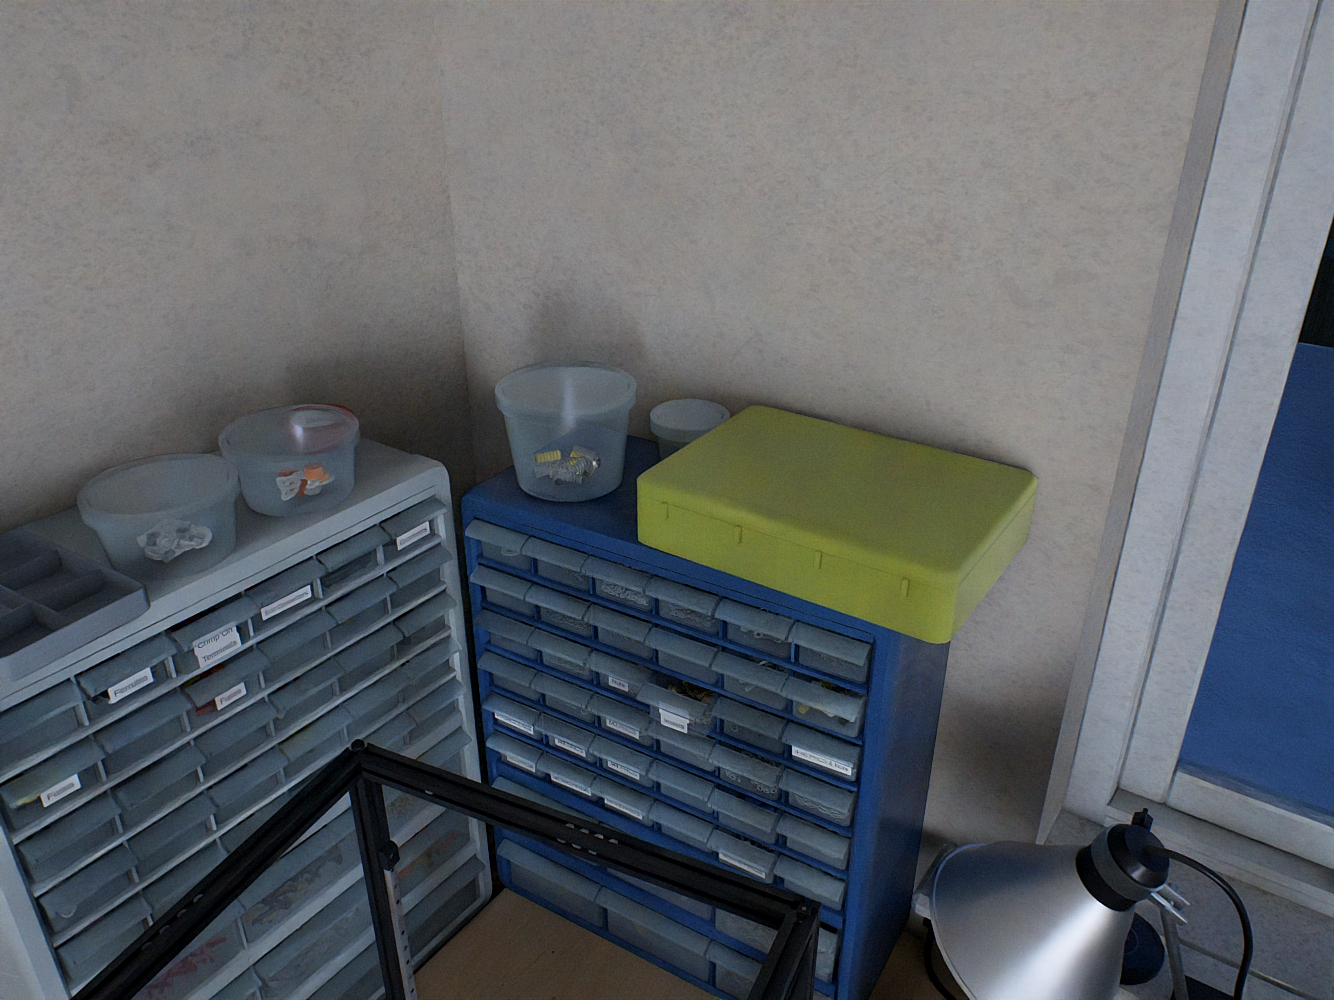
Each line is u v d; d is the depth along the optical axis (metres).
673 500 0.711
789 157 0.761
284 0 0.781
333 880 0.834
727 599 0.727
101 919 0.698
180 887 0.733
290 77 0.802
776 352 0.831
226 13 0.748
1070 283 0.683
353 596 0.765
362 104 0.862
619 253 0.881
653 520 0.729
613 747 0.847
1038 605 0.785
